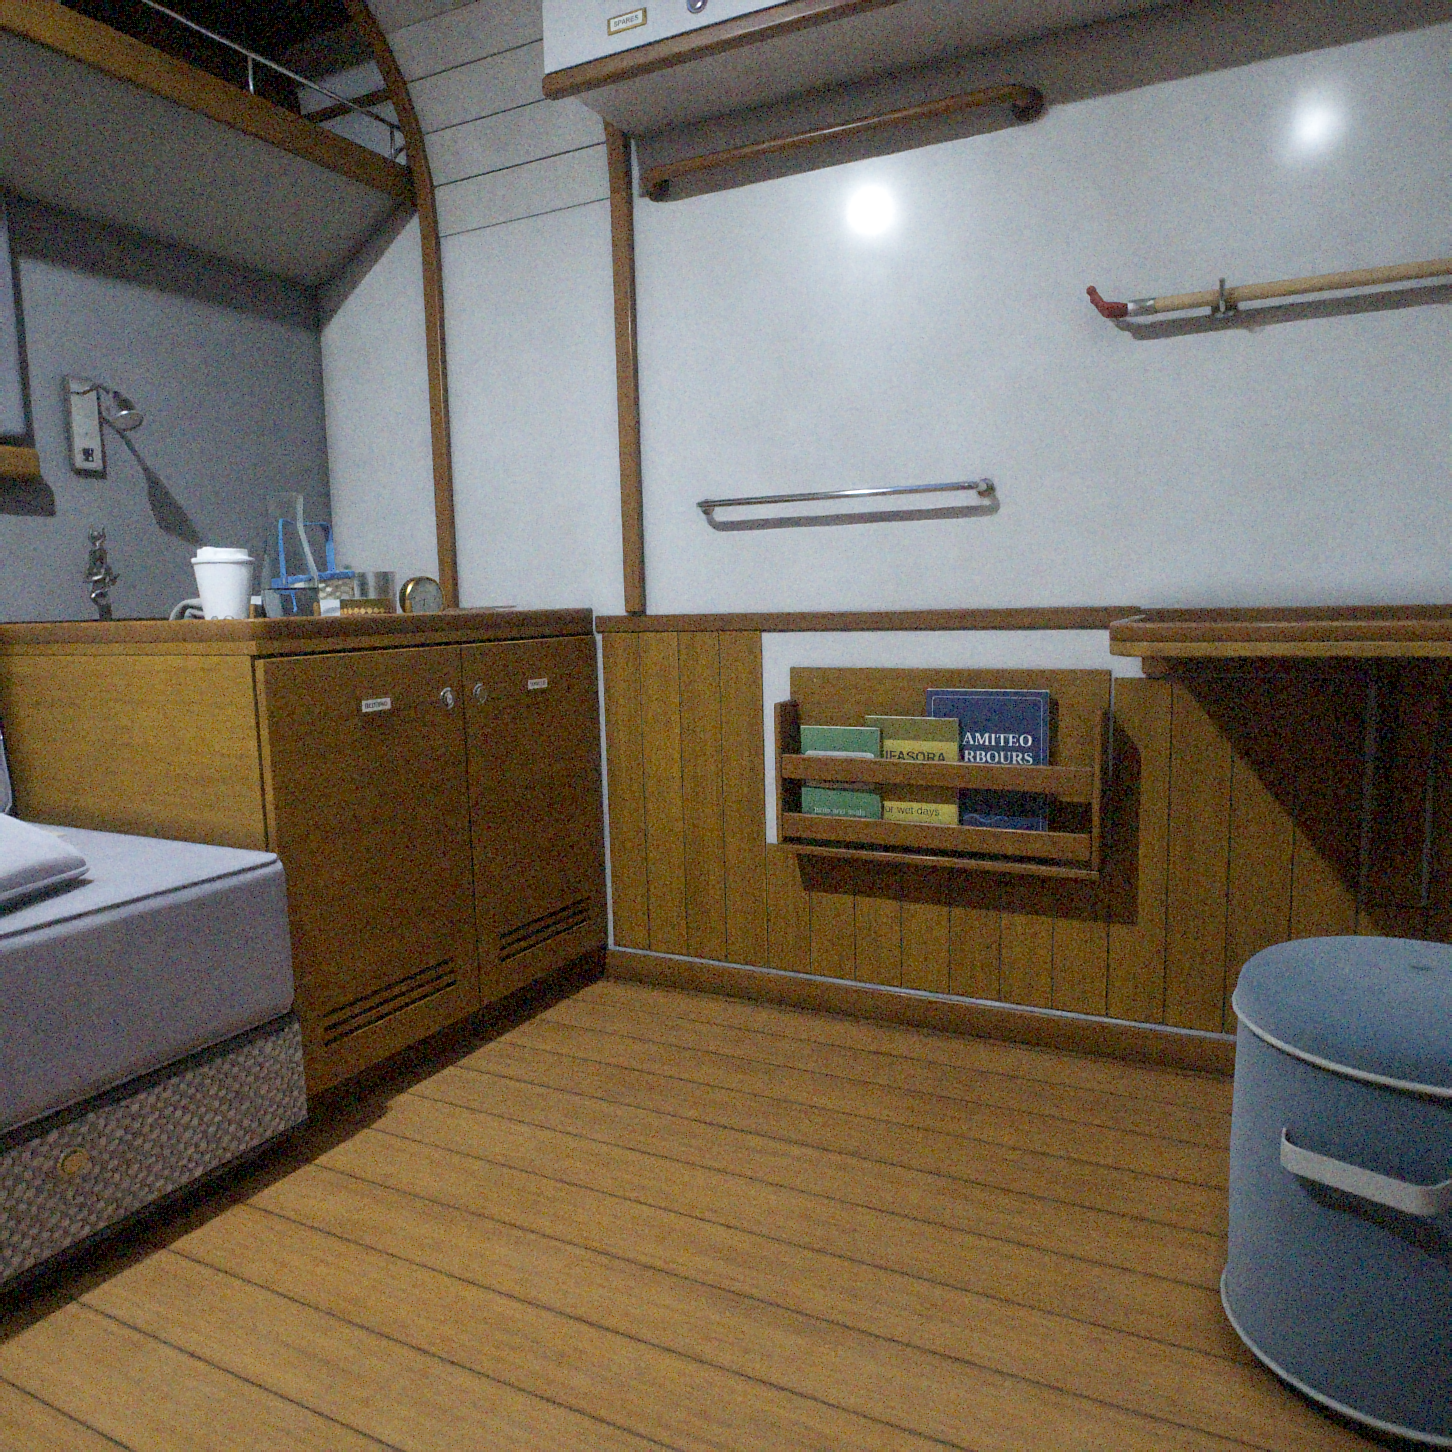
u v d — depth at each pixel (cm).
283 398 241.3
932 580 190.8
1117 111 168.2
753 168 196.8
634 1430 104.1
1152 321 169.6
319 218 226.5
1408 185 152.1
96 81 174.2
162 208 204.4
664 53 170.5
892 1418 104.8
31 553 193.4
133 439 210.0
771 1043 195.3
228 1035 143.5
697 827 218.5
